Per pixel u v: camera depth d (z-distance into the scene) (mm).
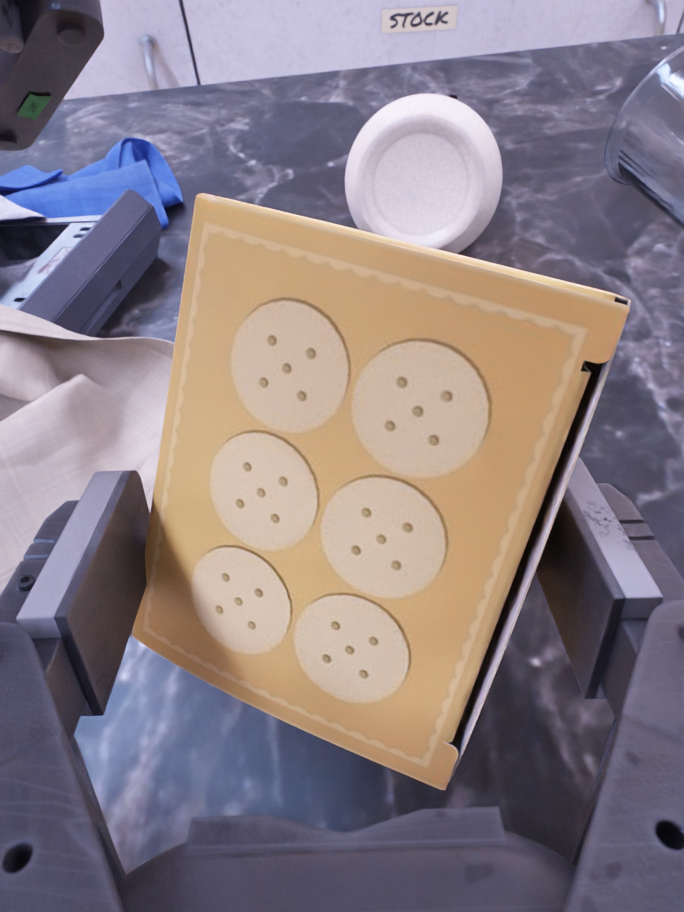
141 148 464
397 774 216
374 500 98
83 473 278
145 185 423
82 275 339
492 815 63
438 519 95
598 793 62
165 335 356
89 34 122
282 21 730
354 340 92
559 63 542
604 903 50
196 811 212
